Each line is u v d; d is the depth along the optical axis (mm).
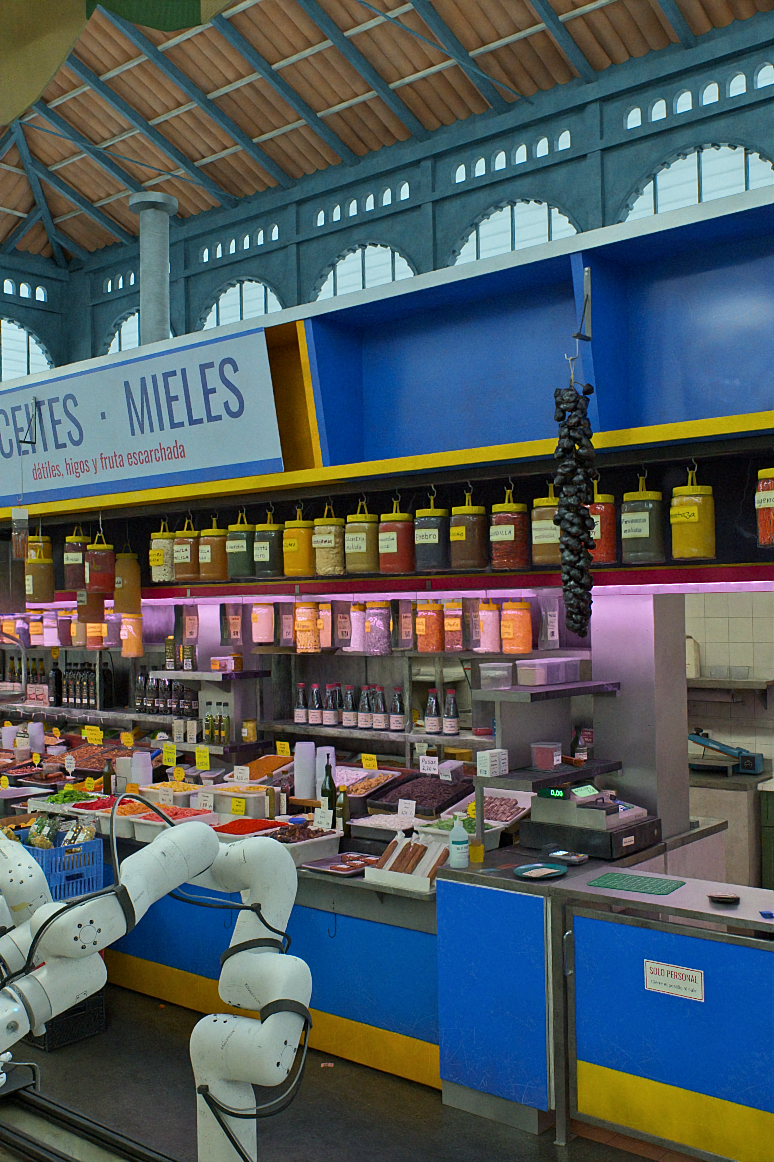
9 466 5794
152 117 15599
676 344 3721
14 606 6268
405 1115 4281
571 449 3557
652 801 4830
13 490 5809
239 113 15135
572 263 3639
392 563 4381
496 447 3925
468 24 12880
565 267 3827
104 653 7884
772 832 6221
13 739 7587
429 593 5197
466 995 4287
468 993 4281
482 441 4217
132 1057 4884
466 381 4264
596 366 3669
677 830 4950
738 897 3796
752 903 3780
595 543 3818
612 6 12163
